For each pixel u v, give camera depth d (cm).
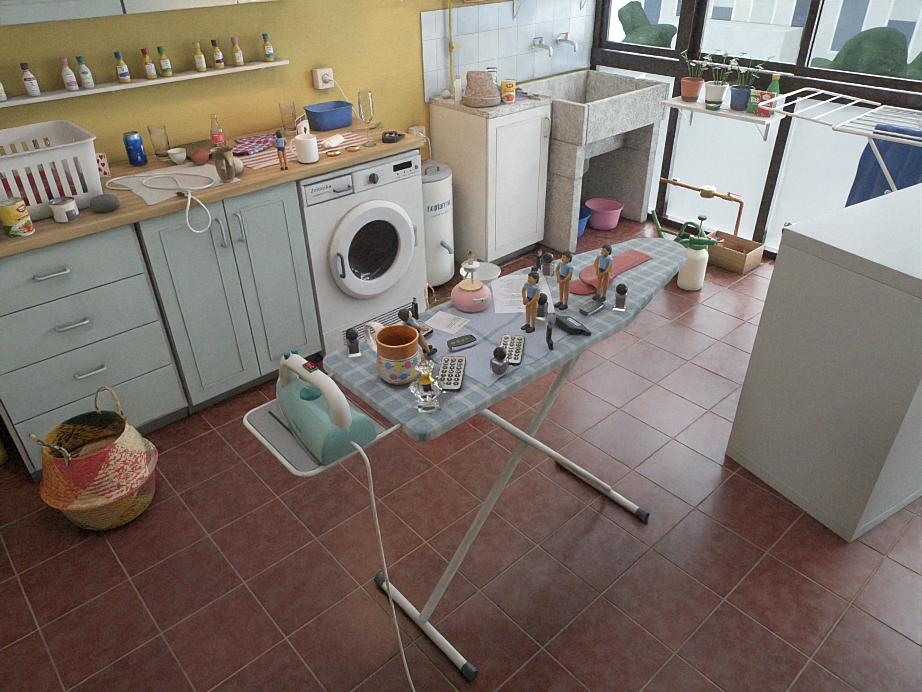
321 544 218.0
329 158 267.0
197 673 181.3
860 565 207.5
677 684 176.5
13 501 236.4
